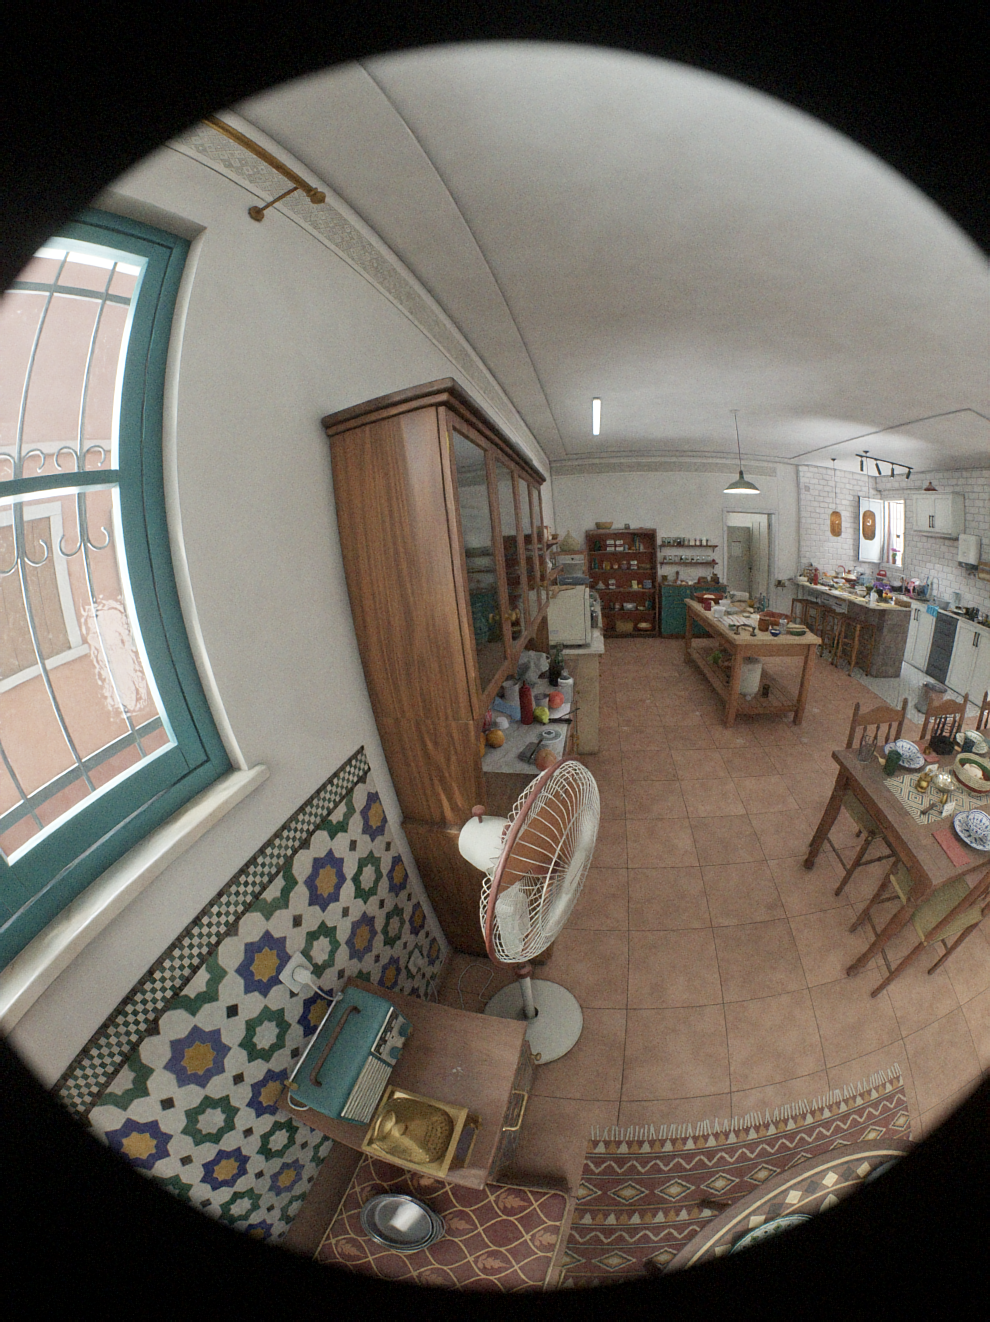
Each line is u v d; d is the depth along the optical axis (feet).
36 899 0.487
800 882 4.543
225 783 1.710
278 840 1.985
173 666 1.516
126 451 1.033
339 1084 1.121
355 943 2.542
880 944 2.316
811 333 3.704
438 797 3.418
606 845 6.451
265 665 2.034
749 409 8.643
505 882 1.656
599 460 17.324
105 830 0.987
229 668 1.755
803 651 8.551
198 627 1.554
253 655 1.936
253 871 1.729
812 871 4.653
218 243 0.810
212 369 1.268
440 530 2.543
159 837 1.217
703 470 16.260
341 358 2.367
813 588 14.503
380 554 2.698
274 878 1.878
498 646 3.709
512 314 4.670
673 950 4.125
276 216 1.043
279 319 1.594
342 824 2.667
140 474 1.158
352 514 2.628
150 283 0.660
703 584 17.192
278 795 2.061
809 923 3.761
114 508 1.101
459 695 2.971
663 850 6.080
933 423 4.739
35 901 0.477
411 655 2.940
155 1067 0.531
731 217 1.703
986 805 2.052
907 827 2.522
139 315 0.728
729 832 6.127
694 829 6.423
